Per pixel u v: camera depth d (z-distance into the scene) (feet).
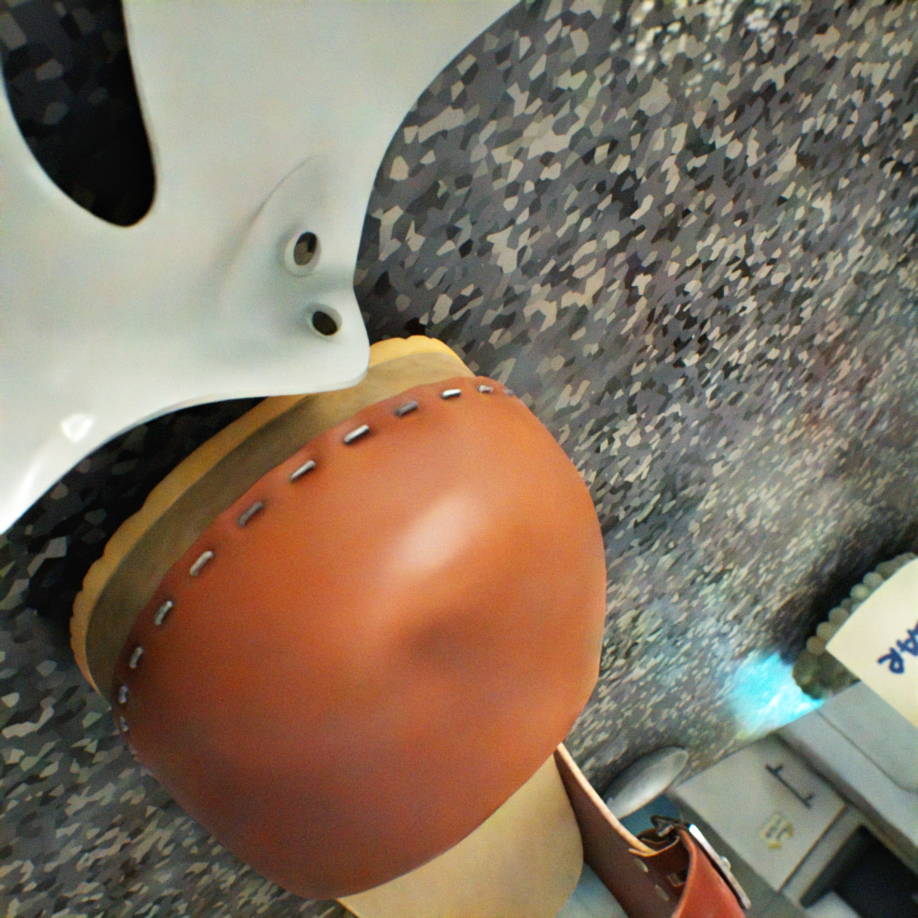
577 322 1.006
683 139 0.943
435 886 1.116
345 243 0.723
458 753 0.782
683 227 1.022
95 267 0.567
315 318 0.798
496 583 0.721
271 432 0.739
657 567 1.452
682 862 1.090
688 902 0.987
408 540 0.695
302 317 0.733
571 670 0.826
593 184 0.904
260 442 0.736
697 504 1.412
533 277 0.927
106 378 0.614
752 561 1.661
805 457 1.547
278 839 0.783
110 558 0.752
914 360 1.587
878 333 1.449
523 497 0.743
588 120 0.855
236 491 0.727
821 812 10.163
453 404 0.766
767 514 1.585
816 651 2.014
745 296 1.171
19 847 0.951
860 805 9.593
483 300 0.904
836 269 1.265
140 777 1.002
